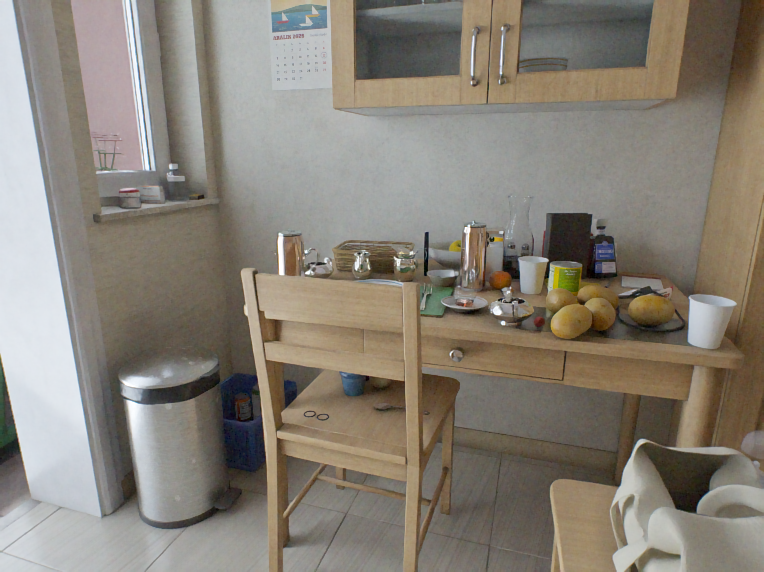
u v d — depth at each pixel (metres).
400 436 1.195
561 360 1.071
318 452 1.210
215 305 2.060
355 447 1.152
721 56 1.403
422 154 1.726
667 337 1.031
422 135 1.710
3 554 1.430
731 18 1.376
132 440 1.482
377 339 1.194
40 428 1.556
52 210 1.333
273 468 1.247
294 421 1.262
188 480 1.503
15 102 1.266
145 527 1.533
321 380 1.489
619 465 1.695
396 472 1.147
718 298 0.996
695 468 0.907
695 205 1.513
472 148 1.670
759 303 1.167
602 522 0.916
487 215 1.710
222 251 2.077
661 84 1.193
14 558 1.416
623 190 1.563
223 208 2.024
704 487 0.915
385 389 1.432
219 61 1.871
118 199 1.738
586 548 0.856
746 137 1.247
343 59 1.410
